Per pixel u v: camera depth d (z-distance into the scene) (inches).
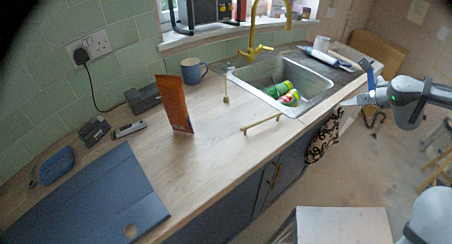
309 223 21.71
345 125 68.47
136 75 24.15
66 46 13.75
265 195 34.54
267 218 51.64
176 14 27.01
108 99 23.12
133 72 23.45
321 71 33.77
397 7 51.91
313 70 33.07
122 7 15.77
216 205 20.37
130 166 17.09
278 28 37.70
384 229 20.94
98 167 16.77
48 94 15.45
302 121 23.18
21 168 16.44
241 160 19.00
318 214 22.44
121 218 13.84
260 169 22.82
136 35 19.88
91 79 19.22
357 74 35.03
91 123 18.77
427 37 49.51
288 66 36.41
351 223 21.65
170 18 25.35
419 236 8.57
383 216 22.12
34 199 14.14
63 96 17.33
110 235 12.82
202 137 20.69
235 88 27.07
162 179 17.24
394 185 59.48
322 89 33.43
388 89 15.20
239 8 25.81
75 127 21.30
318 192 57.14
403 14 51.92
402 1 48.21
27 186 14.40
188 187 16.89
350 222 21.73
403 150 71.65
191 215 15.80
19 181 15.18
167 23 26.51
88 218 13.47
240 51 30.44
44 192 14.90
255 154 19.55
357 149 69.55
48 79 14.43
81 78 18.00
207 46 29.46
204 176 17.69
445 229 6.87
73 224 12.87
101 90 21.40
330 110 26.44
